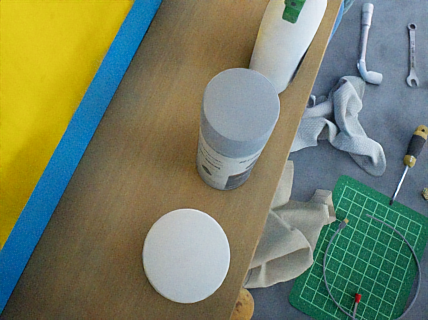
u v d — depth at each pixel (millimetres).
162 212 605
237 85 444
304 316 1105
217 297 568
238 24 708
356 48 1370
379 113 1295
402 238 1169
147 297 567
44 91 454
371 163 1236
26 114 436
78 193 614
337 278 1134
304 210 1172
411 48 1364
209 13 715
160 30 704
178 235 393
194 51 691
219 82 445
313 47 694
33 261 582
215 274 382
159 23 709
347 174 1232
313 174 1232
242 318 1048
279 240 1127
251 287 1111
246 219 602
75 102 541
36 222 563
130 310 562
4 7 341
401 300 1115
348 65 1349
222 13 715
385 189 1217
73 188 616
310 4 520
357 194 1210
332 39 1381
